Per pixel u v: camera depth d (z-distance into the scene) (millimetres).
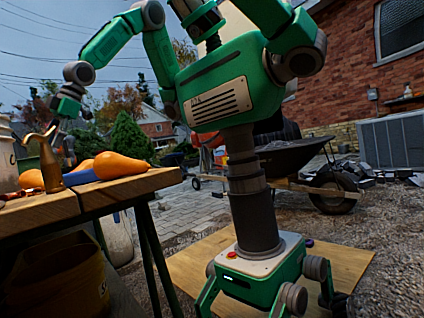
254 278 683
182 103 843
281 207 2366
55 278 635
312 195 1988
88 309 696
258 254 768
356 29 4392
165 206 3180
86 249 864
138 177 440
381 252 1265
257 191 764
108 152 492
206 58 711
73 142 4020
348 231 1580
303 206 2269
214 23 690
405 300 983
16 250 1377
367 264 1185
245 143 768
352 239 1467
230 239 1848
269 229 771
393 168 2728
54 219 348
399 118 2584
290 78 609
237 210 784
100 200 395
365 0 4255
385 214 1708
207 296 814
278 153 1837
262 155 1926
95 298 718
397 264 1161
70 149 4022
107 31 649
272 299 677
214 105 723
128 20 687
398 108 4142
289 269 758
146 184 446
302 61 545
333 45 4784
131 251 1782
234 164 776
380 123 2764
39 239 1424
